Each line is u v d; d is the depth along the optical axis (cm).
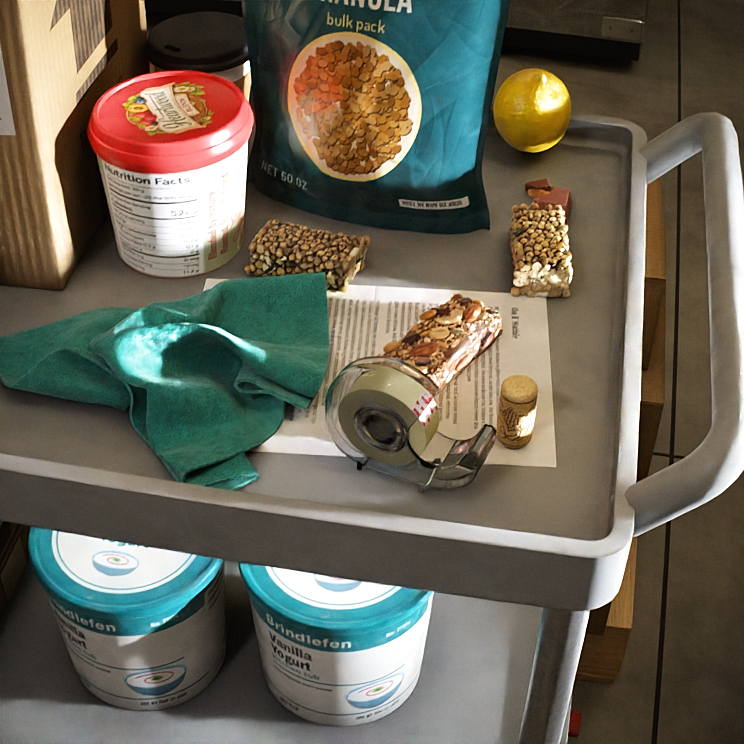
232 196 87.7
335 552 71.7
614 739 161.5
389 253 92.4
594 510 73.8
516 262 87.9
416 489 74.9
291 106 89.6
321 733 101.8
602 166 102.0
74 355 78.5
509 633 109.8
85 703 103.3
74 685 104.6
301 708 101.6
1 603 109.3
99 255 91.9
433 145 88.8
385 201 92.3
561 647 76.0
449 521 73.0
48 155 82.3
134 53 96.6
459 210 92.9
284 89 89.4
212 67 94.7
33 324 85.8
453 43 84.2
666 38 314.2
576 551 68.5
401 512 73.5
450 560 70.4
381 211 93.4
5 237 86.0
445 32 83.7
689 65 303.2
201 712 103.0
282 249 88.1
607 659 164.8
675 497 69.4
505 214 96.5
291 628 93.7
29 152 81.0
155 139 82.8
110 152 83.0
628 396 77.9
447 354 81.1
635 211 93.3
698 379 215.4
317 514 70.3
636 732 162.3
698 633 174.6
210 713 103.0
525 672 106.7
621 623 160.6
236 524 71.7
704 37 315.7
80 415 79.1
